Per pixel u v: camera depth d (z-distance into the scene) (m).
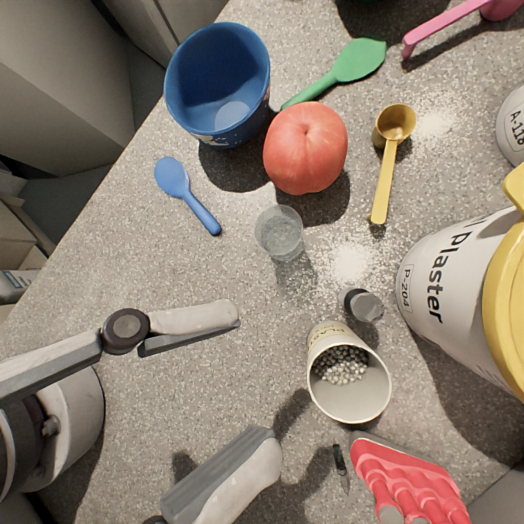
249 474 0.062
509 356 0.102
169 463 0.274
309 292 0.245
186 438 0.270
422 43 0.227
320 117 0.175
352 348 0.194
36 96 0.855
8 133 1.022
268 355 0.252
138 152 0.292
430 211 0.223
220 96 0.255
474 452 0.211
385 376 0.158
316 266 0.244
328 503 0.237
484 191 0.214
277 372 0.250
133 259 0.290
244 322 0.259
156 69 1.321
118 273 0.294
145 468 0.281
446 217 0.220
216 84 0.247
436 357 0.219
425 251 0.189
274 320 0.252
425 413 0.220
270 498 0.249
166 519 0.054
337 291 0.239
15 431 0.218
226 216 0.266
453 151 0.220
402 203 0.228
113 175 0.299
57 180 1.453
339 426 0.236
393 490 0.182
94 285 0.301
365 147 0.236
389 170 0.210
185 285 0.275
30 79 0.800
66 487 0.304
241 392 0.258
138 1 0.835
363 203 0.235
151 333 0.067
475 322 0.121
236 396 0.259
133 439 0.285
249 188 0.261
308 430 0.242
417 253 0.201
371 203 0.234
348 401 0.179
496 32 0.214
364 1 0.235
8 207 1.430
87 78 1.047
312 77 0.249
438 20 0.204
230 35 0.207
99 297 0.299
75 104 0.966
